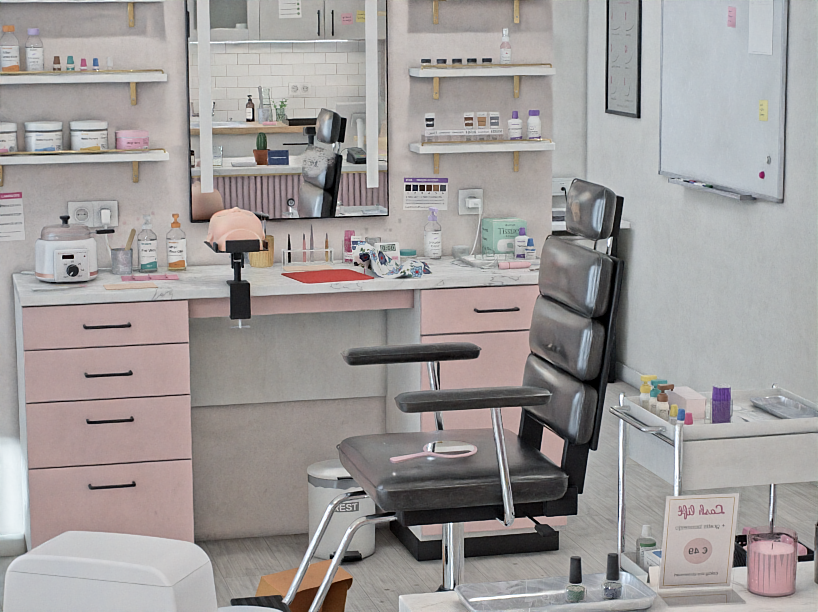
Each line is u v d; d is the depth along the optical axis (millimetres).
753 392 4502
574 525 6392
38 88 5890
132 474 5663
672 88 8018
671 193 8125
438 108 6205
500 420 4396
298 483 6288
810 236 6859
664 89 8105
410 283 5774
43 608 3457
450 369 5851
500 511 4532
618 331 8831
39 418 5571
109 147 5970
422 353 4906
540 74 6129
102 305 5564
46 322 5532
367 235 6214
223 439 6204
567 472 4584
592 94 9028
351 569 5918
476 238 6174
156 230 6046
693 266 7926
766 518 6462
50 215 5959
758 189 7233
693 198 7893
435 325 5818
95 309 5561
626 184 8643
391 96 6161
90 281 5772
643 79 8380
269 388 6192
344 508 5982
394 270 5848
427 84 6184
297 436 6263
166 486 5694
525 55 6248
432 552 6005
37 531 5621
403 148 6198
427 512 4527
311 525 6051
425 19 6149
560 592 2747
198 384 6133
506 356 5888
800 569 2854
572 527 6368
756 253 7315
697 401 4308
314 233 6170
